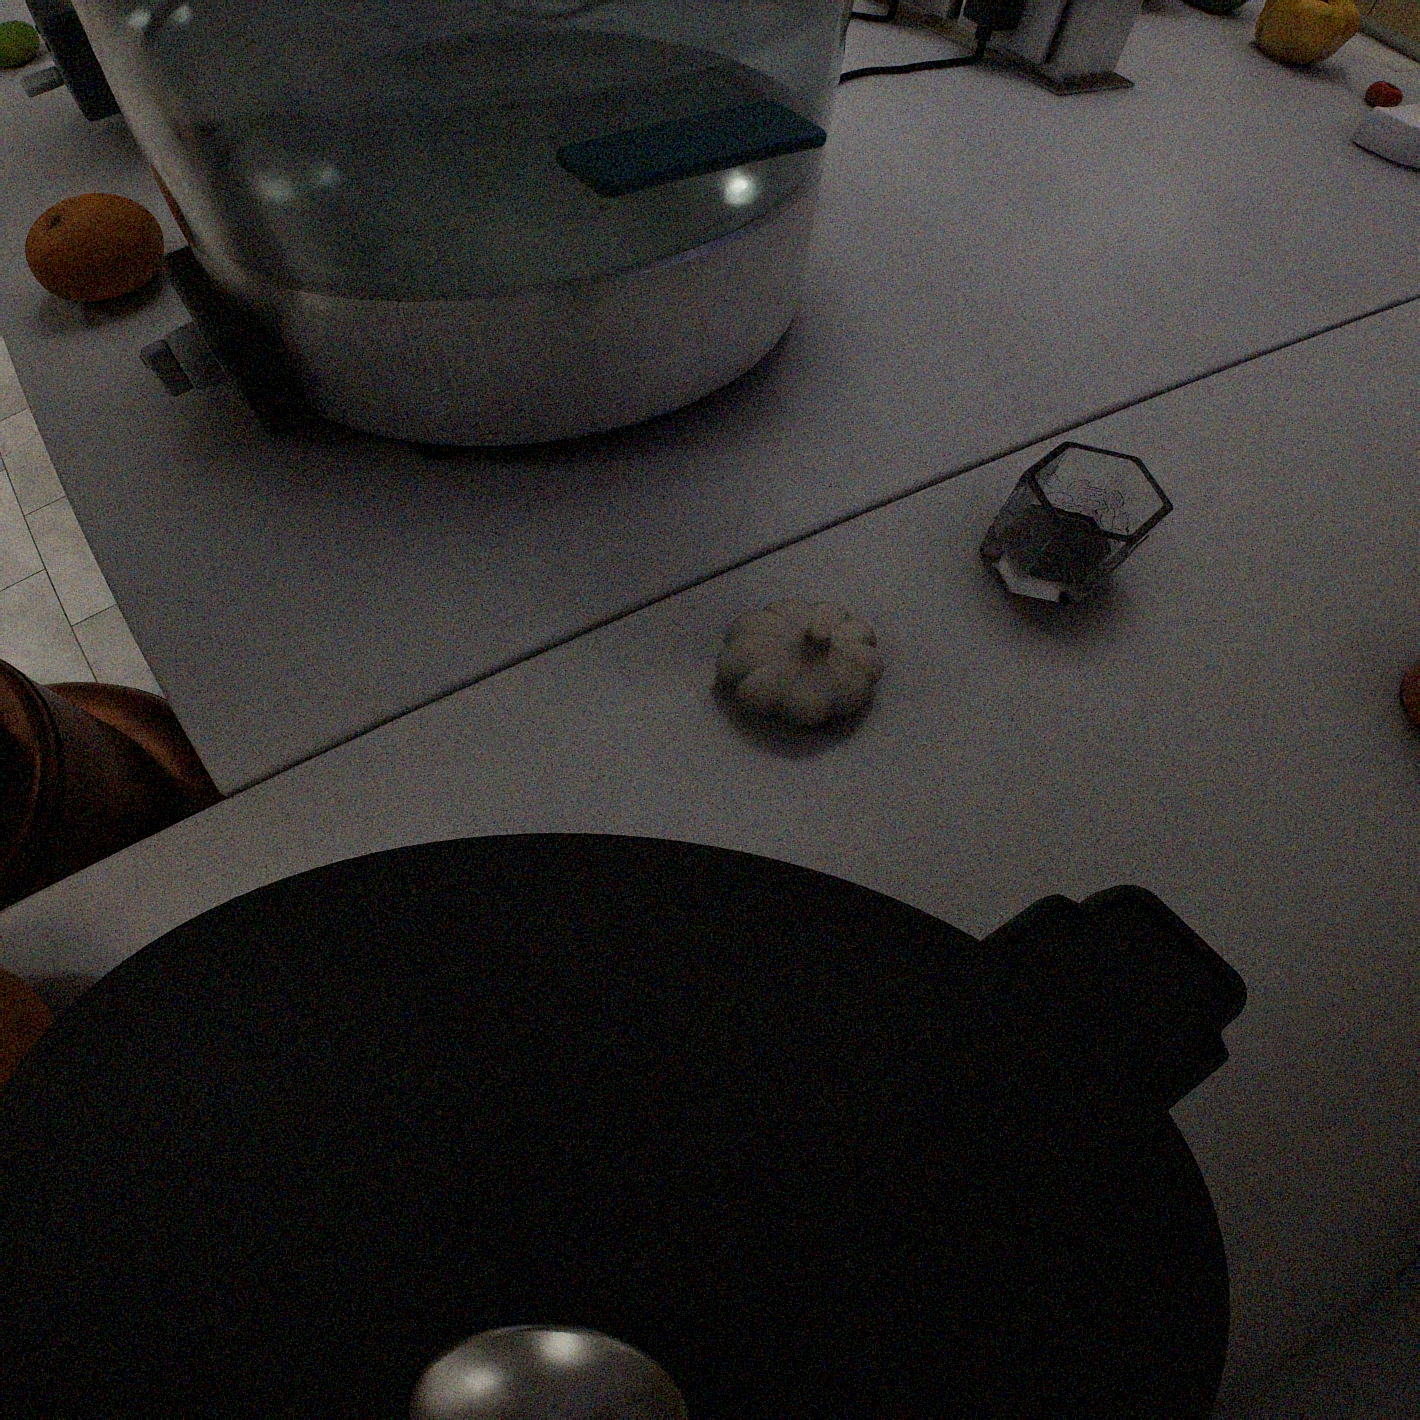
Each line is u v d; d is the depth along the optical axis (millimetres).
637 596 379
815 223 480
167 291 443
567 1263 164
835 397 426
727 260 317
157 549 378
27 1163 167
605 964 193
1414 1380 216
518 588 378
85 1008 182
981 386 435
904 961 197
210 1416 145
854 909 201
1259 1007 326
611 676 365
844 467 410
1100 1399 159
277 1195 167
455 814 341
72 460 396
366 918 195
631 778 350
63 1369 147
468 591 377
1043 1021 193
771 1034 188
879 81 555
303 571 377
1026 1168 179
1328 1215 294
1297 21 580
